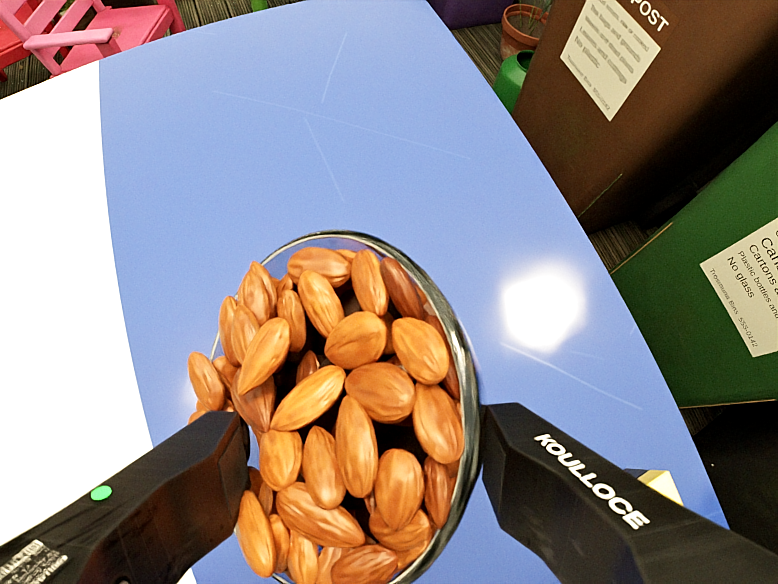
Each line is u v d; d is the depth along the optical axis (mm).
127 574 64
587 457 83
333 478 95
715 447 859
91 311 315
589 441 313
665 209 1099
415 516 83
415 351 90
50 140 371
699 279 693
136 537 68
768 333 581
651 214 1135
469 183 386
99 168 362
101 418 287
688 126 655
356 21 457
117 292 323
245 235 350
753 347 620
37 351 299
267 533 94
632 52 651
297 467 101
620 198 955
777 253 522
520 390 323
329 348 111
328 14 459
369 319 99
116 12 1088
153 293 325
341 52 436
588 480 75
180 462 84
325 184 373
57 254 329
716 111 632
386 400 89
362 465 86
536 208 383
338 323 111
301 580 92
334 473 95
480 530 285
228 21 445
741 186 542
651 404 327
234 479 99
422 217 369
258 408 115
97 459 277
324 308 115
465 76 437
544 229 376
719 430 945
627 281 891
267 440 109
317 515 94
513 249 366
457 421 87
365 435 89
